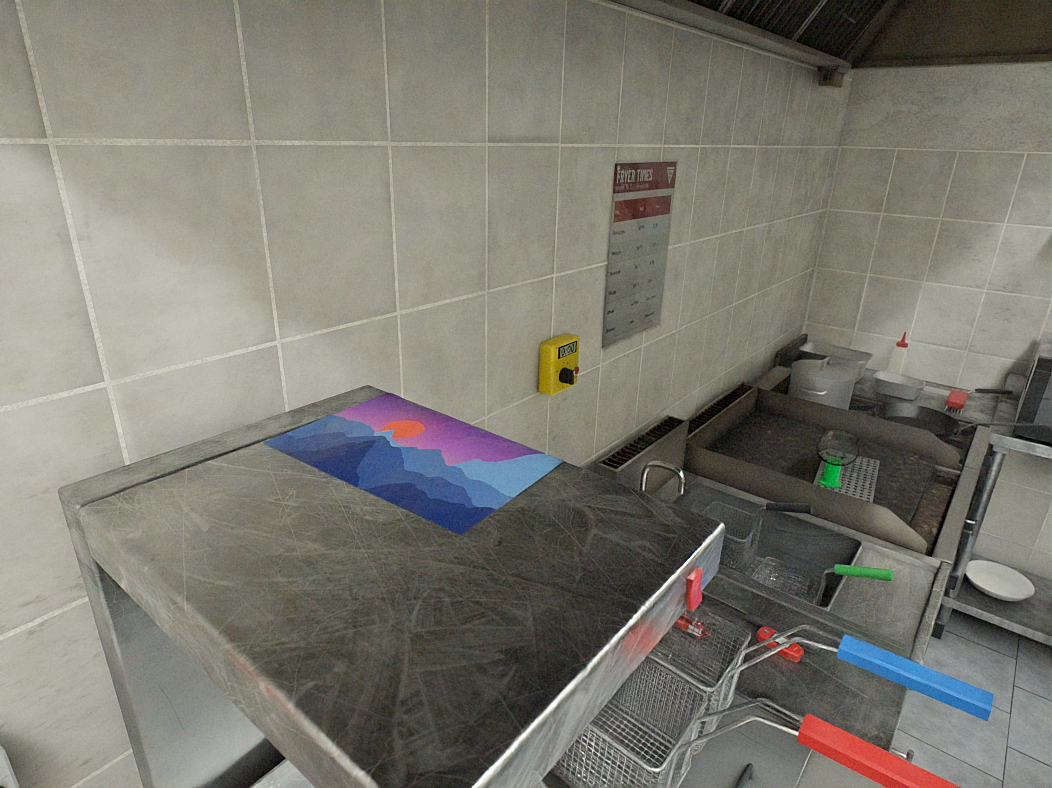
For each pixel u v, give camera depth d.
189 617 0.444
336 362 0.940
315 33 0.789
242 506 0.568
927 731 2.129
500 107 1.069
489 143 1.071
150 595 0.489
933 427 2.224
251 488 0.597
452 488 0.605
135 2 0.637
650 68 1.393
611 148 1.356
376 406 0.780
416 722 0.365
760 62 1.831
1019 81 2.245
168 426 0.771
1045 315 2.378
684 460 1.892
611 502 0.589
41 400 0.662
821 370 2.305
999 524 2.663
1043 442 2.135
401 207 0.961
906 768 0.674
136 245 0.693
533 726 0.366
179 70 0.683
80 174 0.638
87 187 0.645
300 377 0.899
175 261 0.729
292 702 0.376
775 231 2.303
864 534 1.607
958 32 2.038
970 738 2.108
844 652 0.840
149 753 0.682
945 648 2.482
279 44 0.758
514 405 1.320
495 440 0.700
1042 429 2.103
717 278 1.992
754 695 1.133
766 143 2.023
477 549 0.518
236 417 0.838
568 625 0.440
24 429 0.656
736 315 2.211
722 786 0.967
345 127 0.854
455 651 0.416
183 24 0.675
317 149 0.830
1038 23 1.917
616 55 1.285
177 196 0.713
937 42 2.077
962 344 2.568
